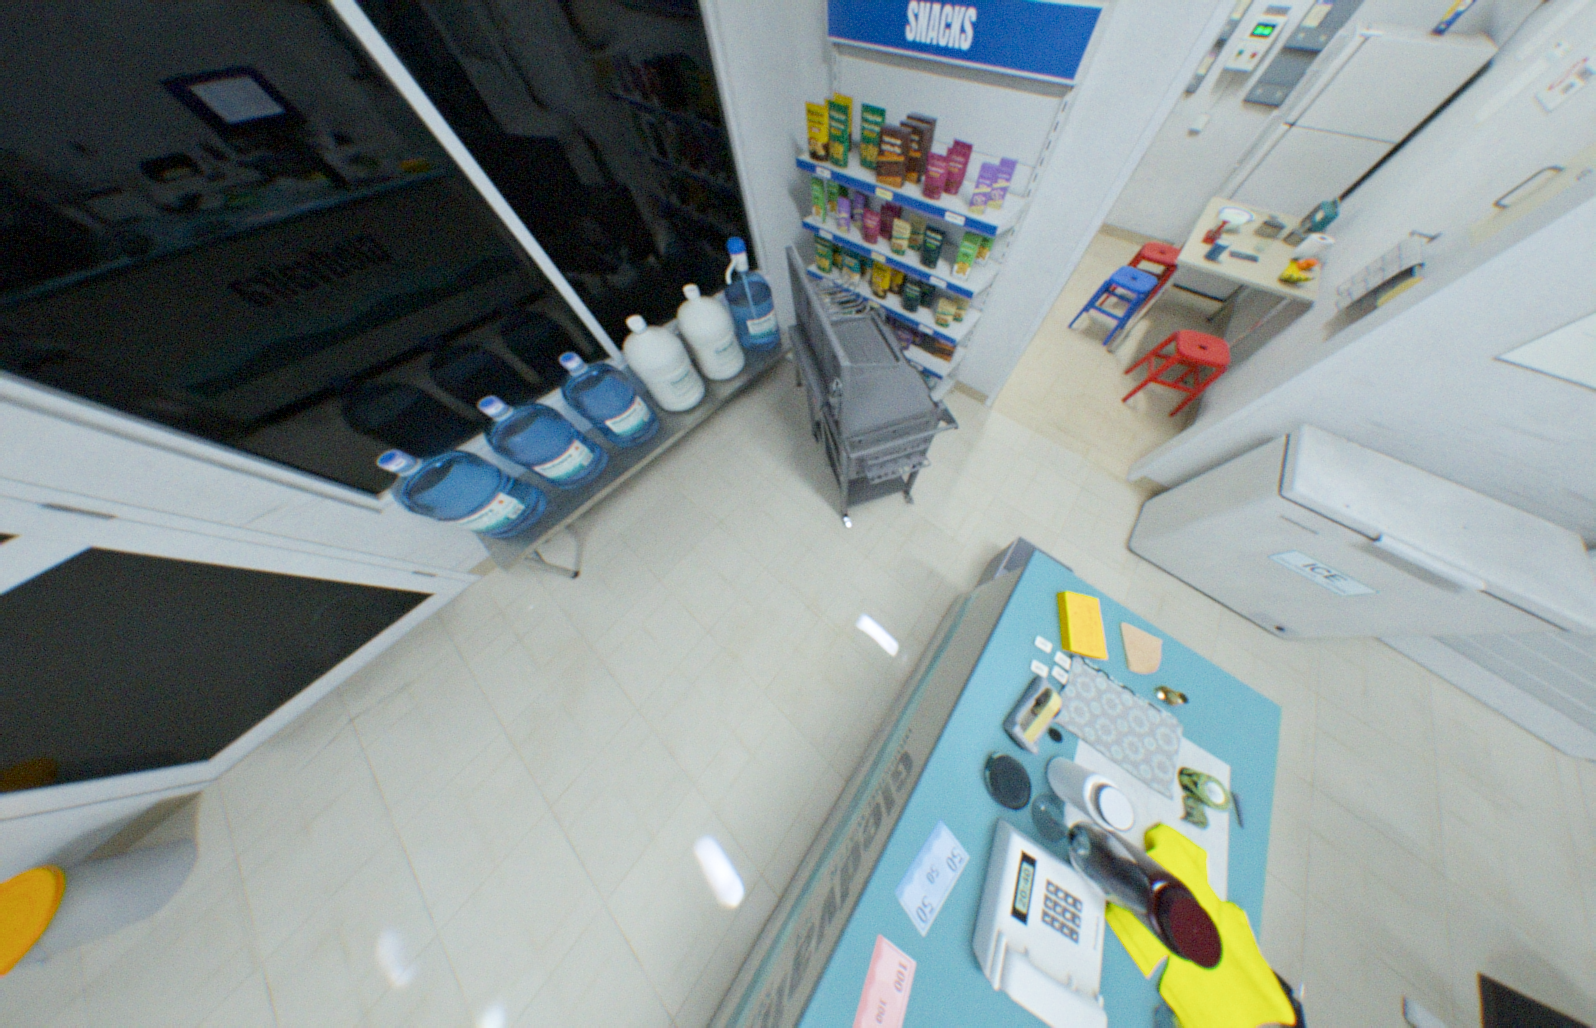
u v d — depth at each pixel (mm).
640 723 1465
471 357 1310
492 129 1061
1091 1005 533
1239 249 2121
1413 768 1418
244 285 890
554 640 1626
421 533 1453
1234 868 652
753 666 1575
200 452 953
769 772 1386
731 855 1268
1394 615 1250
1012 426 2310
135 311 804
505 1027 1077
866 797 1021
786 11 1460
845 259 1909
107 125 688
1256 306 2494
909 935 606
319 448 1140
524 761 1400
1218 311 2826
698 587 1754
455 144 1003
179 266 816
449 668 1566
